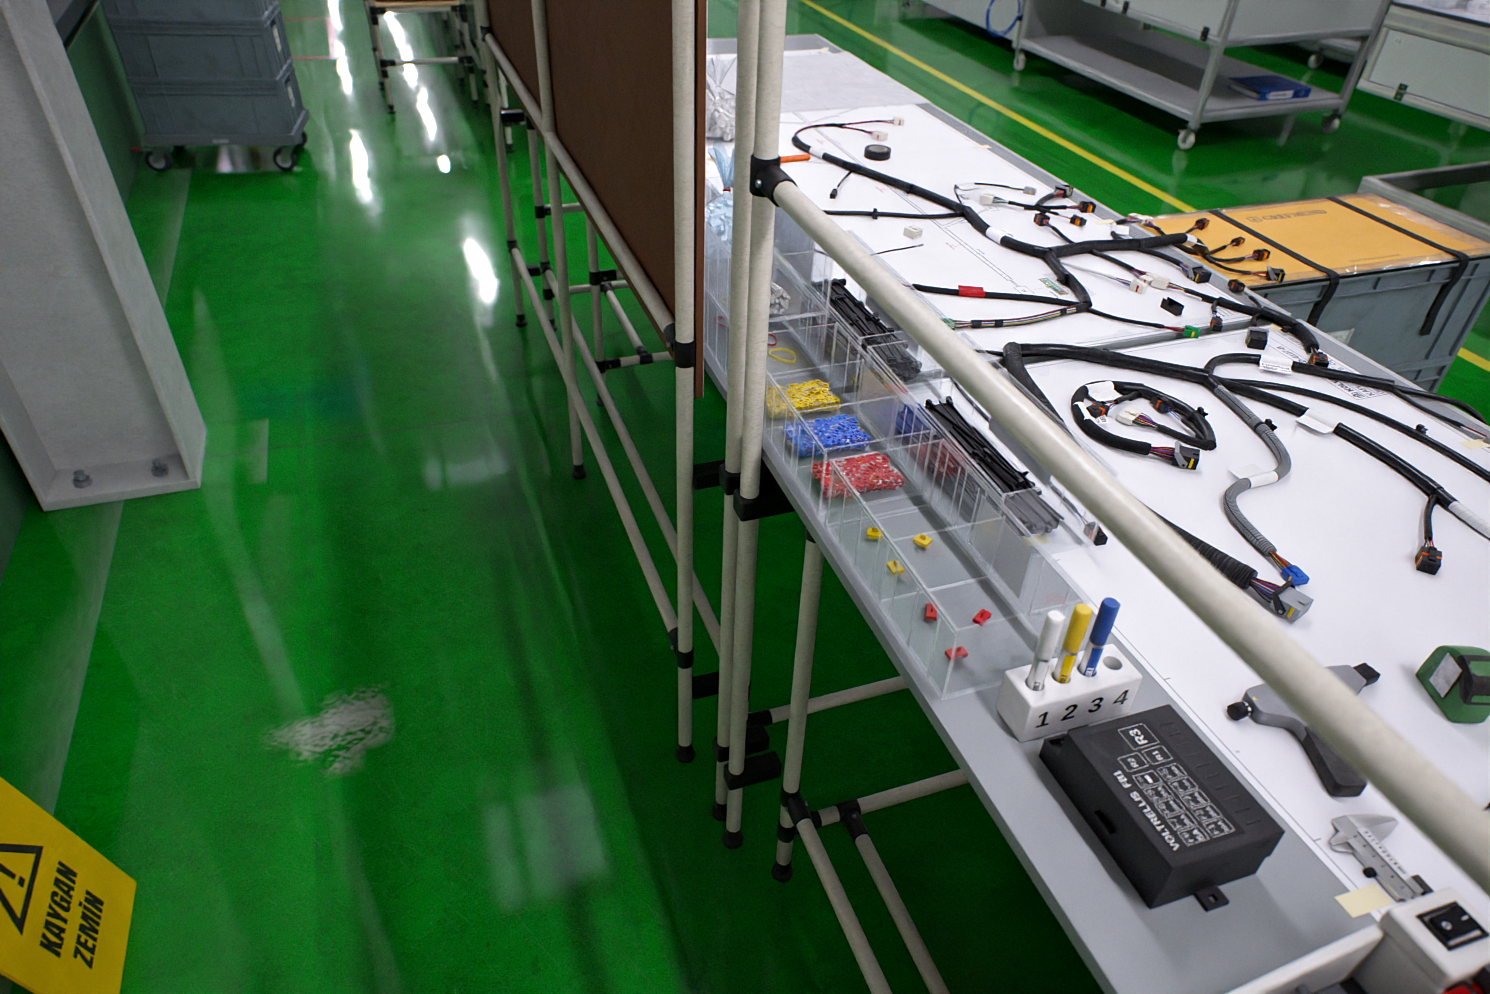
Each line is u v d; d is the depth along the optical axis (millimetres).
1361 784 925
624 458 2929
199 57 4327
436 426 3026
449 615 2380
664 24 1343
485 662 2264
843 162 2278
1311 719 512
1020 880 1878
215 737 2074
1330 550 1230
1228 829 829
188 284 3709
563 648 2307
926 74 6537
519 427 3040
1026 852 876
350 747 2064
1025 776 940
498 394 3187
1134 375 1563
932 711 1003
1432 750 987
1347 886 864
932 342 810
